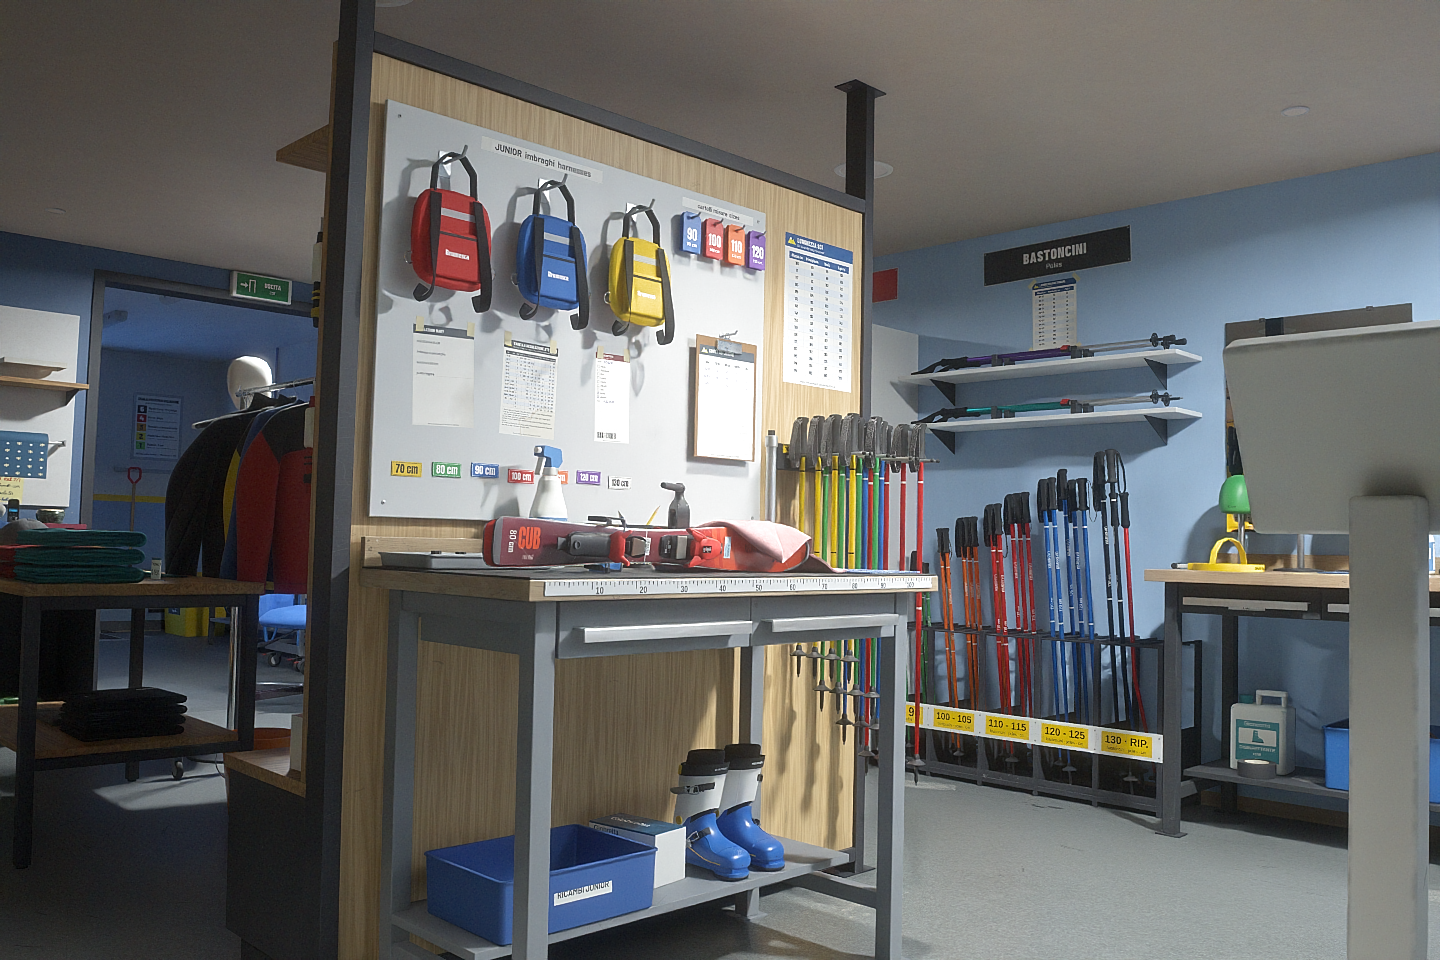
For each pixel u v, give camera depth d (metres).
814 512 3.356
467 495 2.518
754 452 3.116
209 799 4.160
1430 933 2.922
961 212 4.917
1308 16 3.004
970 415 5.177
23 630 3.254
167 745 3.538
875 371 5.269
